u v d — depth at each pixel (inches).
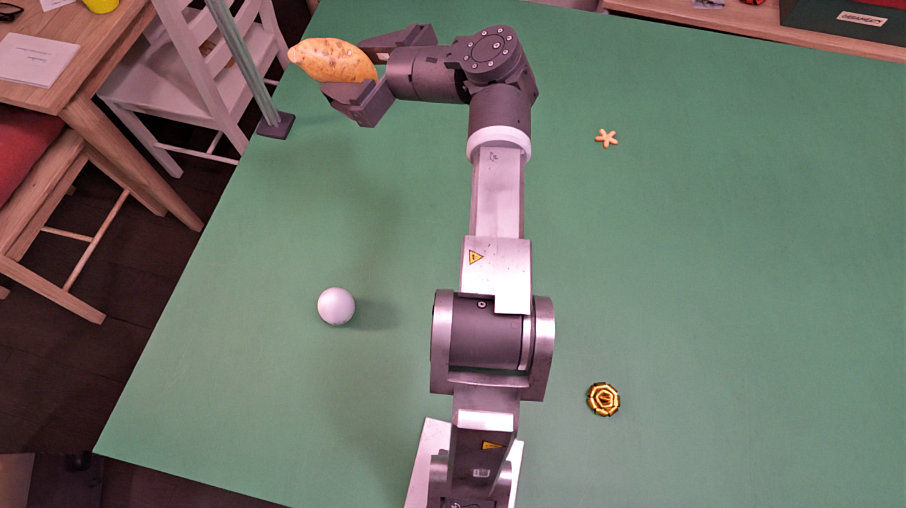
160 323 30.91
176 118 58.05
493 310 14.15
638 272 32.58
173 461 27.50
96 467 54.31
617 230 33.92
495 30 17.47
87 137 48.82
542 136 37.36
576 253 33.15
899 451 27.92
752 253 33.22
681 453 27.82
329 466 27.43
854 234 33.89
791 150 36.92
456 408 14.60
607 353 30.24
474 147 16.36
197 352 30.14
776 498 26.86
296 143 36.96
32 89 41.93
